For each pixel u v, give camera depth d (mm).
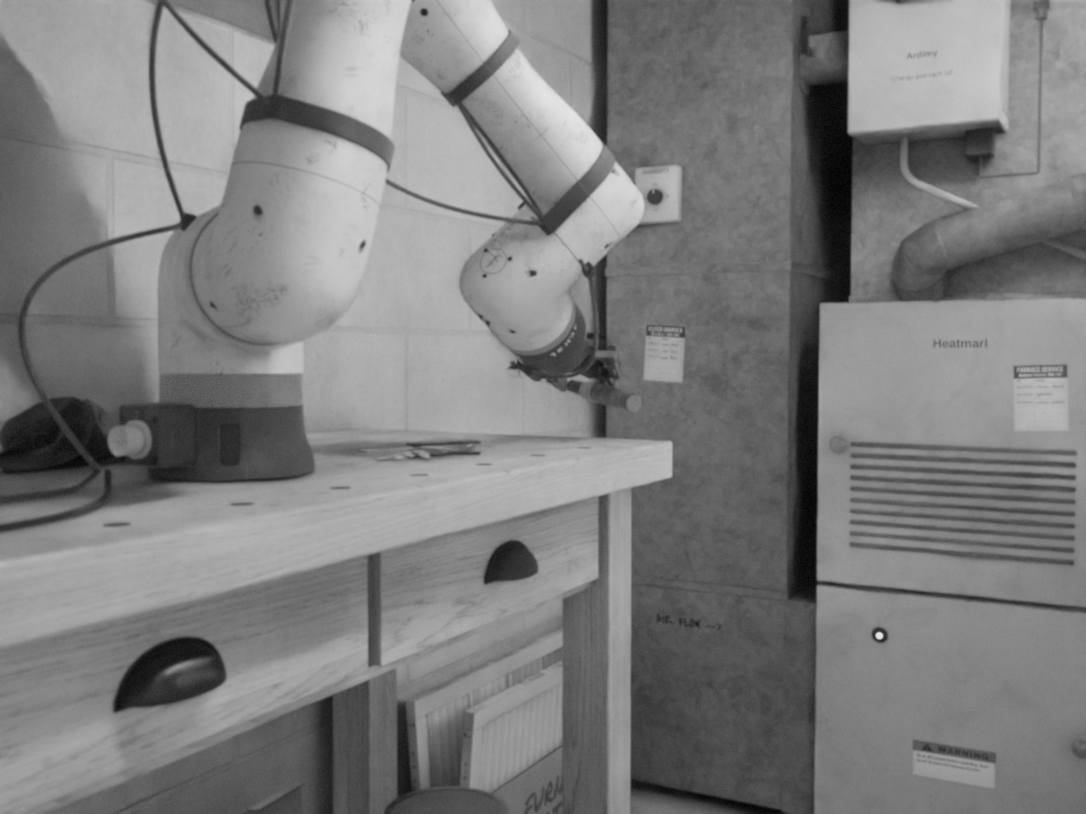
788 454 2275
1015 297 2184
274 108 853
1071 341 1985
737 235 2310
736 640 2339
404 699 1897
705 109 2334
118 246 1351
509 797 1909
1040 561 2017
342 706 1658
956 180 2232
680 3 2353
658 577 2420
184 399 1011
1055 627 2011
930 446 2102
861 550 2174
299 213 853
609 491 1328
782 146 2258
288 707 936
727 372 2329
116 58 1343
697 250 2353
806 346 2378
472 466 1157
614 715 1461
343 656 978
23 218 1236
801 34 2210
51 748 716
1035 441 2018
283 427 1038
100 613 680
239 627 864
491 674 2060
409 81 1875
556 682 2043
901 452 2132
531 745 1989
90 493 927
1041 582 2021
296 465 1041
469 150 2045
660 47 2378
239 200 862
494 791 1867
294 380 1054
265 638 890
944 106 2096
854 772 2195
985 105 2061
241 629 866
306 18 882
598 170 1208
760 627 2313
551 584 1321
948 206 2241
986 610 2067
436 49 1131
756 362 2299
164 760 818
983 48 2060
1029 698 2036
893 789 2159
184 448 989
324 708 1711
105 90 1330
